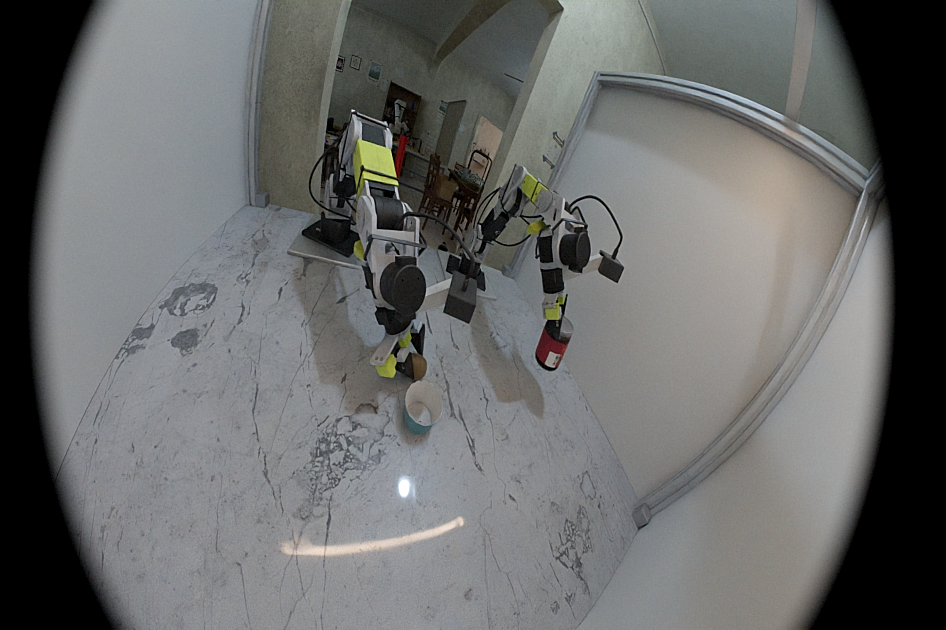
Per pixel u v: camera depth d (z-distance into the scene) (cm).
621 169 57.6
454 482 30.2
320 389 29.9
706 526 14.3
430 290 32.2
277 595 10.3
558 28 83.2
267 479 17.7
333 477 22.8
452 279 31.4
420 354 41.6
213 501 11.6
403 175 507.0
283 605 10.0
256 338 28.3
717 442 24.1
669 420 37.7
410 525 23.3
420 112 446.8
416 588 18.0
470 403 42.8
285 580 11.9
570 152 77.3
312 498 19.7
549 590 21.6
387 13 298.6
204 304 24.5
